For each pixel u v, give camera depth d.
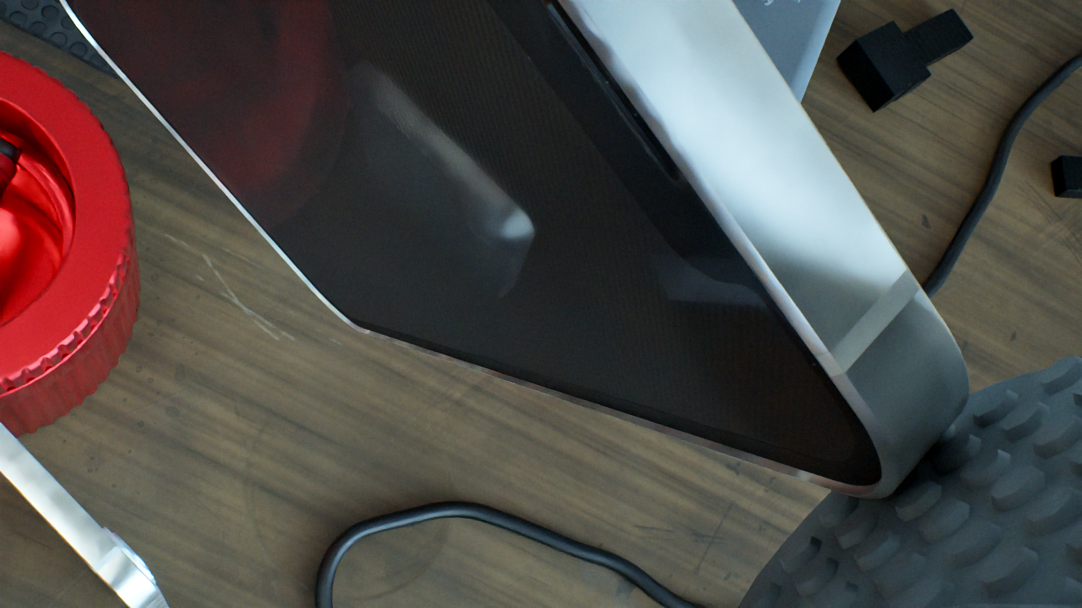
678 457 0.450
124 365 0.408
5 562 0.381
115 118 0.432
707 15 0.057
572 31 0.057
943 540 0.063
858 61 0.511
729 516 0.449
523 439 0.437
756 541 0.448
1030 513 0.057
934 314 0.065
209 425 0.409
